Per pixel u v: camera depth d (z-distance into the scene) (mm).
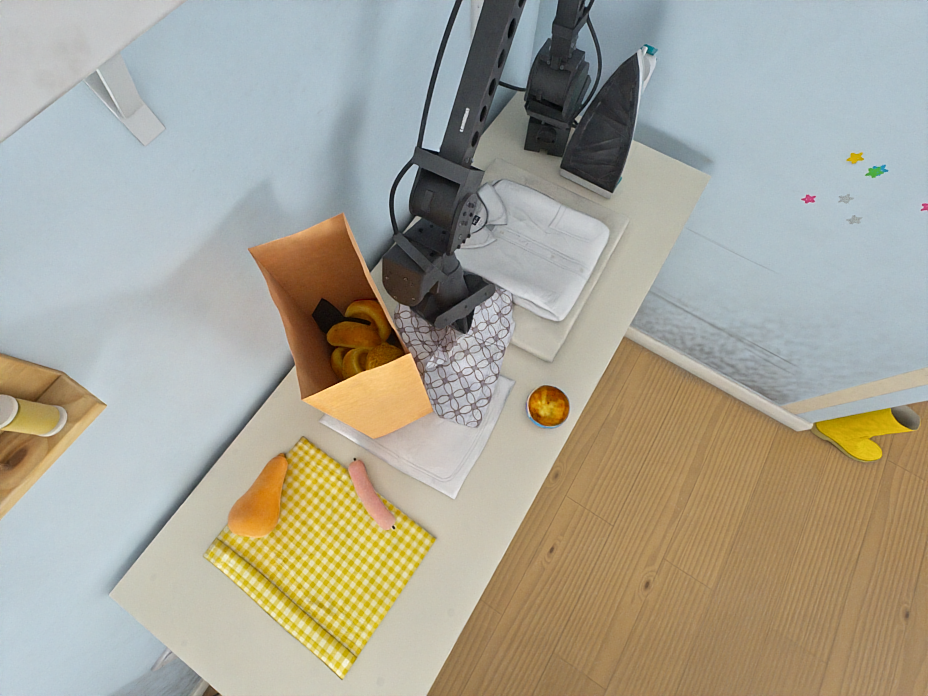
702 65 747
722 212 968
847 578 1362
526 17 797
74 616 570
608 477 1463
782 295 1068
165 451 555
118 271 374
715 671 1276
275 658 558
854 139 713
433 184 486
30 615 499
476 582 589
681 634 1307
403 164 692
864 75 639
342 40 453
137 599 580
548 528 1407
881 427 1279
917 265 825
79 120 294
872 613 1329
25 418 319
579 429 1518
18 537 428
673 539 1398
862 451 1452
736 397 1556
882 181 740
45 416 334
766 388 1431
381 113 574
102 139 311
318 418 665
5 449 343
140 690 883
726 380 1507
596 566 1370
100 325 385
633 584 1353
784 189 846
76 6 95
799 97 707
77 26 97
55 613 535
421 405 593
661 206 804
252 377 638
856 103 672
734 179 887
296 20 395
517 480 635
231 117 390
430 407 632
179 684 1069
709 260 1106
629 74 583
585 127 691
